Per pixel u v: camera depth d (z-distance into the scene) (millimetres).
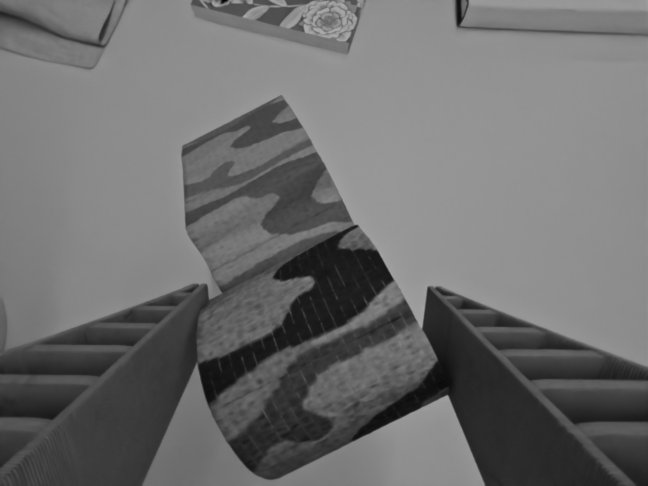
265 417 71
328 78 288
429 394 75
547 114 276
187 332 81
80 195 269
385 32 298
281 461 75
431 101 281
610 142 270
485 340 64
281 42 298
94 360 59
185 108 285
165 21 305
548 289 245
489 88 283
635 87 280
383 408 73
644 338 236
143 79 292
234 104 285
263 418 71
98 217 265
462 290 246
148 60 297
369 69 290
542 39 292
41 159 277
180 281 252
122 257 257
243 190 109
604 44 290
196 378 237
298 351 72
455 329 76
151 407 64
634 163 265
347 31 283
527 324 72
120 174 273
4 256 260
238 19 293
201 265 255
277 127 126
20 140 282
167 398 71
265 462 74
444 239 255
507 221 257
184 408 232
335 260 80
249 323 77
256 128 130
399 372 71
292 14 289
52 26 292
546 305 242
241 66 293
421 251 253
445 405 229
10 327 247
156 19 306
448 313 80
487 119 276
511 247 252
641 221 255
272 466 75
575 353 61
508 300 244
